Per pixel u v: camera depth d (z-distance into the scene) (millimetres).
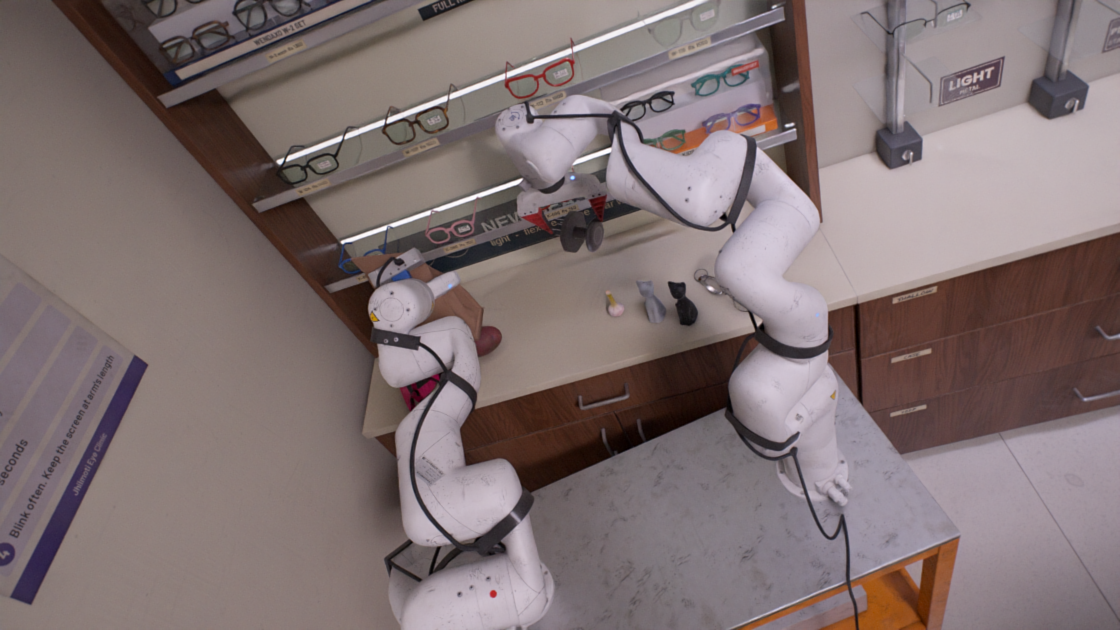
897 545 1100
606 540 1280
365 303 1666
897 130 1460
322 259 1529
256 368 1385
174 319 1209
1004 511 1684
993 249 1262
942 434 1718
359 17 1080
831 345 1422
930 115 1488
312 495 1441
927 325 1396
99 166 1147
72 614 890
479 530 766
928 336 1423
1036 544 1614
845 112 1467
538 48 1315
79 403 983
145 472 1059
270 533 1286
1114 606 1487
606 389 1479
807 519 1176
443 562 929
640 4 1268
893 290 1296
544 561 1296
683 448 1353
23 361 921
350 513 1556
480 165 1500
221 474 1210
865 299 1309
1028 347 1475
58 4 1030
